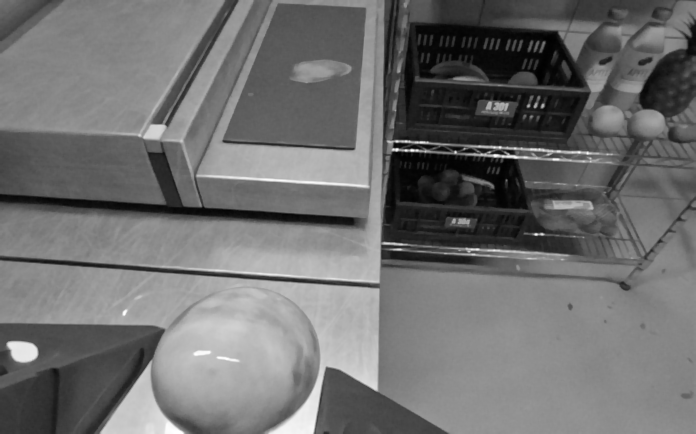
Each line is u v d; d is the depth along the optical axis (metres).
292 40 0.633
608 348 1.366
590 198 1.479
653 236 1.680
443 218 1.362
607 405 1.248
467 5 1.228
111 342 0.097
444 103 1.062
